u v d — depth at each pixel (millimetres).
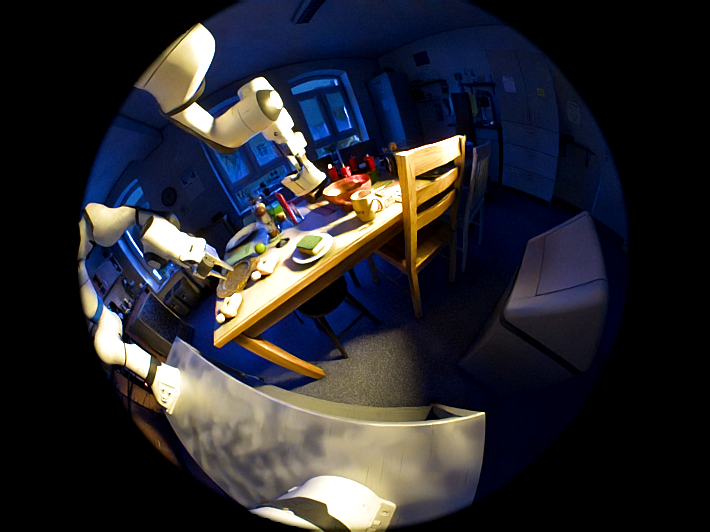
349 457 134
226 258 810
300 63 1434
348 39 1057
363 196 596
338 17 519
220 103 1212
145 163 826
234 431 167
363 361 892
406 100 2116
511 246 1072
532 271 280
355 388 773
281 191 2389
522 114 787
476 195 860
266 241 757
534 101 526
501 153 1485
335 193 750
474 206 917
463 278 1072
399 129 2444
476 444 89
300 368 702
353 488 74
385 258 916
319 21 540
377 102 2317
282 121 319
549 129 591
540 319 190
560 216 966
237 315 435
